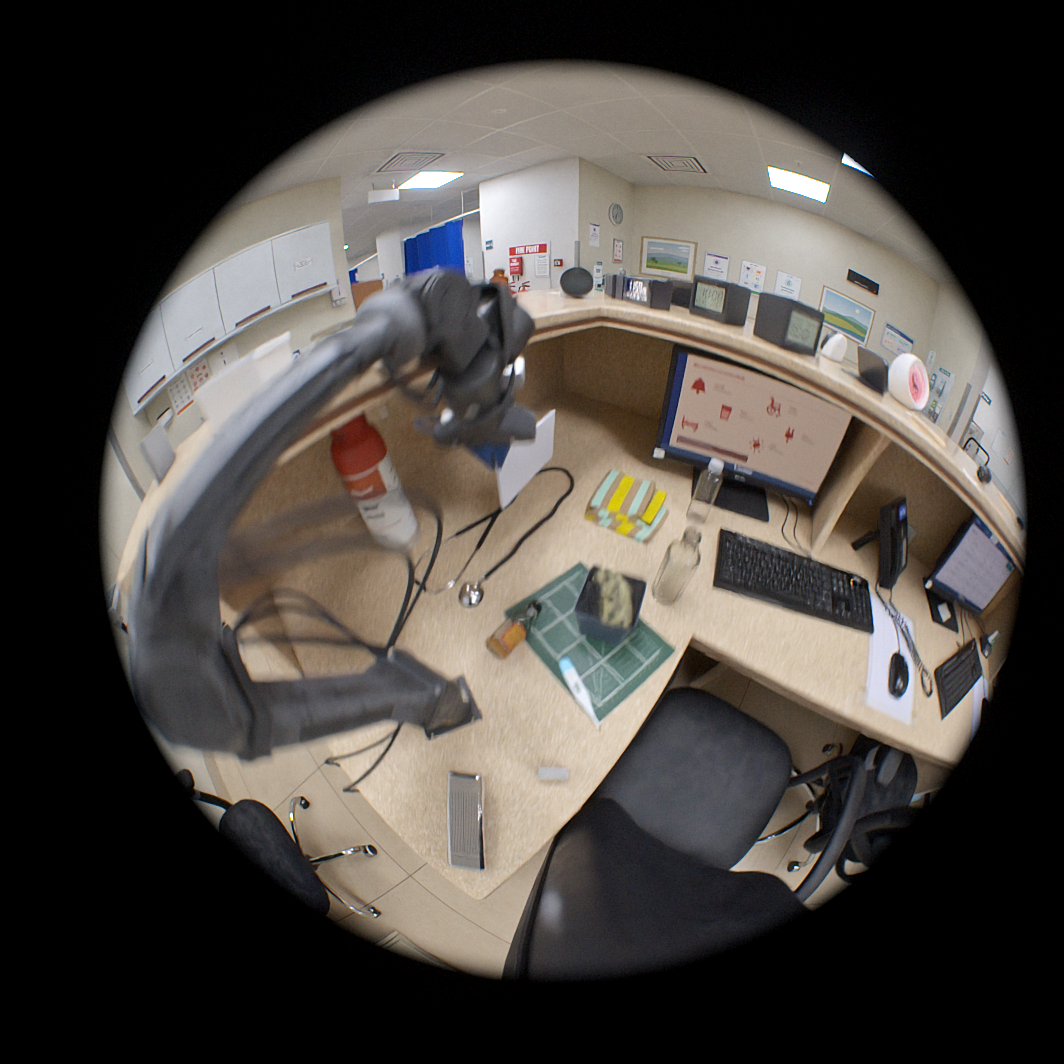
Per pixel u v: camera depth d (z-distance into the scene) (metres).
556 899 0.111
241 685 0.090
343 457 0.402
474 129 0.819
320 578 0.531
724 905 0.126
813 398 0.469
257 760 0.077
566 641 0.468
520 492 0.718
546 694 0.410
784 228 1.667
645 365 0.889
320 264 1.228
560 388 1.136
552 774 0.301
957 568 0.311
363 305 0.127
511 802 0.292
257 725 0.080
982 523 0.219
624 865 0.182
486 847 0.234
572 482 0.728
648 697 0.403
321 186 0.800
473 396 0.230
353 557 0.575
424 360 0.198
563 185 1.839
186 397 0.919
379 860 0.489
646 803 0.468
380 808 0.253
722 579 0.527
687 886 0.179
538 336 0.438
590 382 1.059
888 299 1.325
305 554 0.109
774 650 0.435
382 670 0.254
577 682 0.413
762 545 0.575
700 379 0.562
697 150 0.987
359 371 0.127
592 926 0.069
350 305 1.870
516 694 0.409
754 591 0.508
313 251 1.104
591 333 0.924
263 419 0.074
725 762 0.516
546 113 0.696
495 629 0.483
